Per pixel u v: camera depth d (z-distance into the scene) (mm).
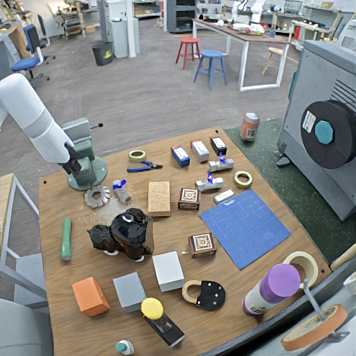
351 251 514
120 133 2227
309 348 214
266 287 368
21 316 527
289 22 6280
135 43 3695
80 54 4179
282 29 5882
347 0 3531
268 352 317
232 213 689
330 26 3900
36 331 565
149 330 468
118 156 844
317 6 3814
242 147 922
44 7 5548
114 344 437
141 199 719
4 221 631
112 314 487
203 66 3430
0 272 545
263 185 767
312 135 627
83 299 445
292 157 848
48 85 3160
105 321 473
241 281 555
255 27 2745
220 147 835
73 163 568
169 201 684
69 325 453
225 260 594
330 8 3613
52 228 634
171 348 440
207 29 5544
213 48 4176
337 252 616
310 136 636
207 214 686
